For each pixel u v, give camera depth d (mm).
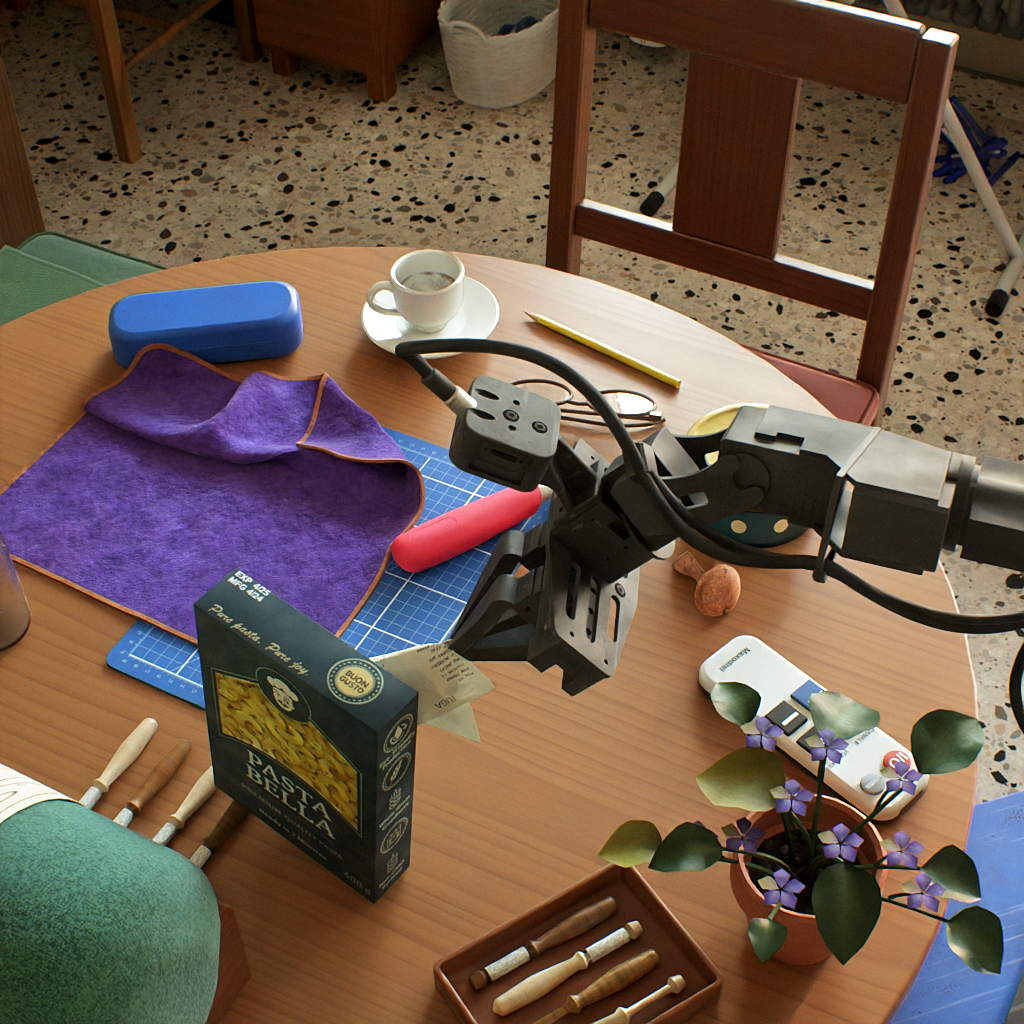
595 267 2707
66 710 1134
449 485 1279
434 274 1406
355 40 2971
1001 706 2060
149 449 1314
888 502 745
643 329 1411
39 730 1122
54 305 1451
